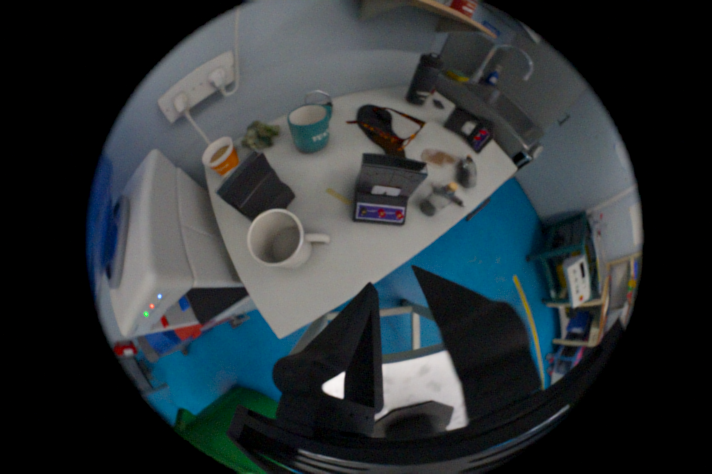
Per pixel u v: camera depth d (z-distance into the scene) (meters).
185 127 0.198
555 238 1.095
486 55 0.294
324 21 0.134
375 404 0.056
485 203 0.467
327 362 0.051
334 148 0.367
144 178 0.117
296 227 0.300
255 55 0.157
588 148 0.406
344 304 1.010
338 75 0.342
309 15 0.100
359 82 0.402
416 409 0.230
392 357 0.292
